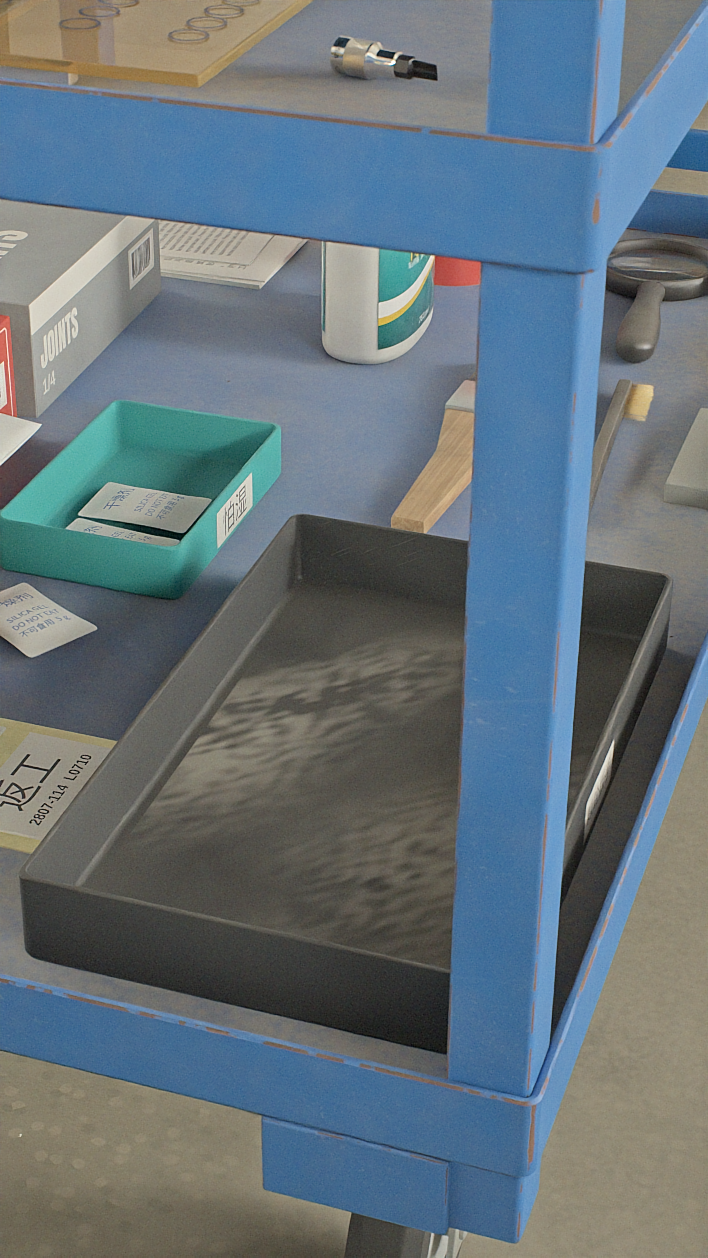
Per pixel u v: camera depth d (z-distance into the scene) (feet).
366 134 1.904
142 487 3.847
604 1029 3.480
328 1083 2.481
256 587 3.375
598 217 1.881
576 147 1.851
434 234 1.929
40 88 1.985
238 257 4.771
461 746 2.211
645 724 3.229
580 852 2.915
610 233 1.923
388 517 3.780
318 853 2.935
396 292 4.254
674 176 6.956
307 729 3.193
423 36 2.477
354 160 1.920
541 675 2.135
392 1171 2.517
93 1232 3.105
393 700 3.261
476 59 2.402
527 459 2.024
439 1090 2.431
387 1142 2.497
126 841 2.955
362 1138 2.509
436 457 3.899
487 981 2.348
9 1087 3.357
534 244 1.904
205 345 4.404
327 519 3.497
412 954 2.756
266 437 3.884
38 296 4.024
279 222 1.972
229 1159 3.230
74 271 4.167
